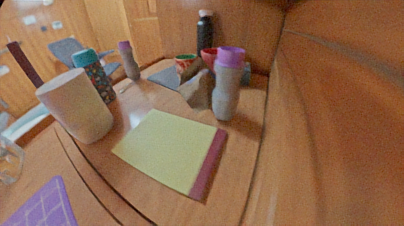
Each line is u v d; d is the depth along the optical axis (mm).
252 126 281
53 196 139
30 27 623
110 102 335
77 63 219
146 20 1283
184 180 181
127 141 230
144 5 1152
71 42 888
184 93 324
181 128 262
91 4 969
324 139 55
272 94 291
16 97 699
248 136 259
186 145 231
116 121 283
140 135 244
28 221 90
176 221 142
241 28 416
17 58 98
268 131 215
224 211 154
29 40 667
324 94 66
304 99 97
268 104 313
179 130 258
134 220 148
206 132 256
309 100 87
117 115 300
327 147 51
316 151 60
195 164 202
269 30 378
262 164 176
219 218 147
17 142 186
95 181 183
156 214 146
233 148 237
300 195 58
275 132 166
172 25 515
